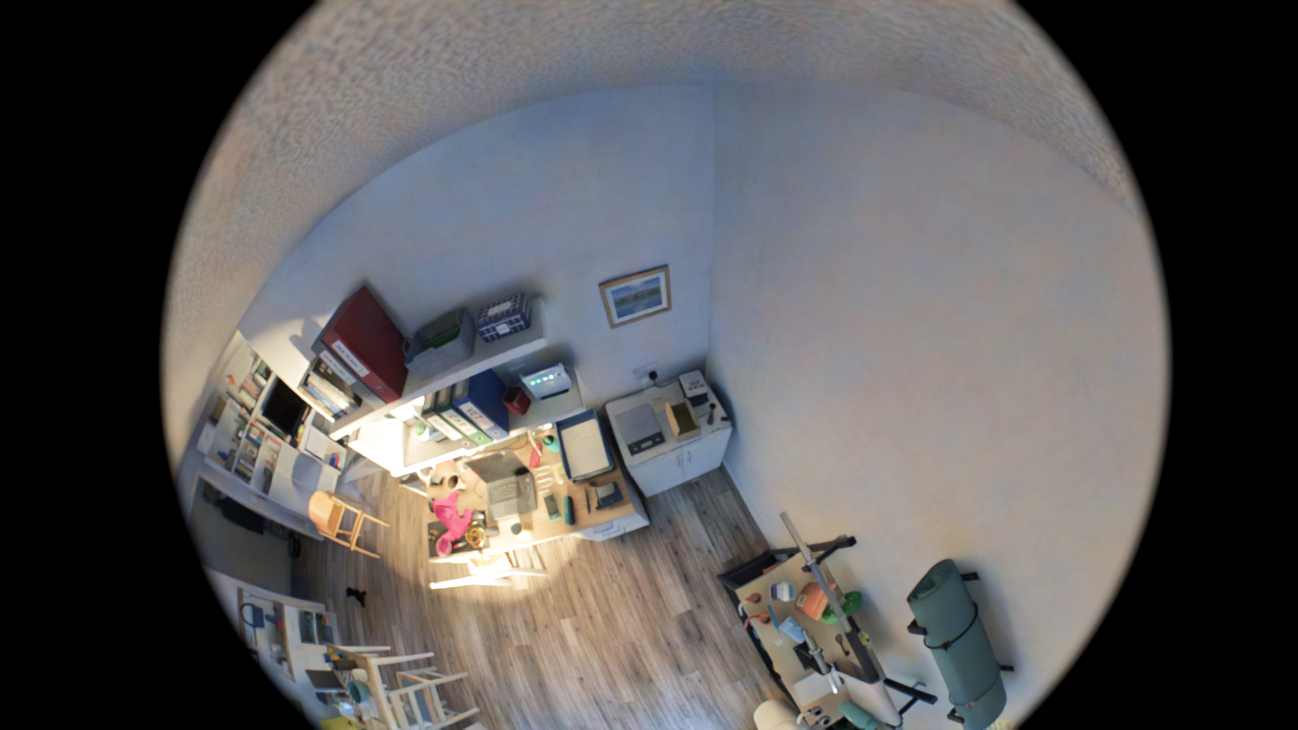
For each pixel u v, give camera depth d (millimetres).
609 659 1143
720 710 831
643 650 1196
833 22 84
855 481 702
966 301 281
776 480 1280
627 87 536
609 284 1039
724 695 915
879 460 589
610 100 560
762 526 1662
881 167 331
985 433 279
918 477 458
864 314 532
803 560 924
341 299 532
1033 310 158
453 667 869
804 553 728
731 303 1153
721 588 1470
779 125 493
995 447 255
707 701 894
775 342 942
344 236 423
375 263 552
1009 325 208
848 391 660
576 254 913
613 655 1166
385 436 869
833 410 743
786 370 932
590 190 763
